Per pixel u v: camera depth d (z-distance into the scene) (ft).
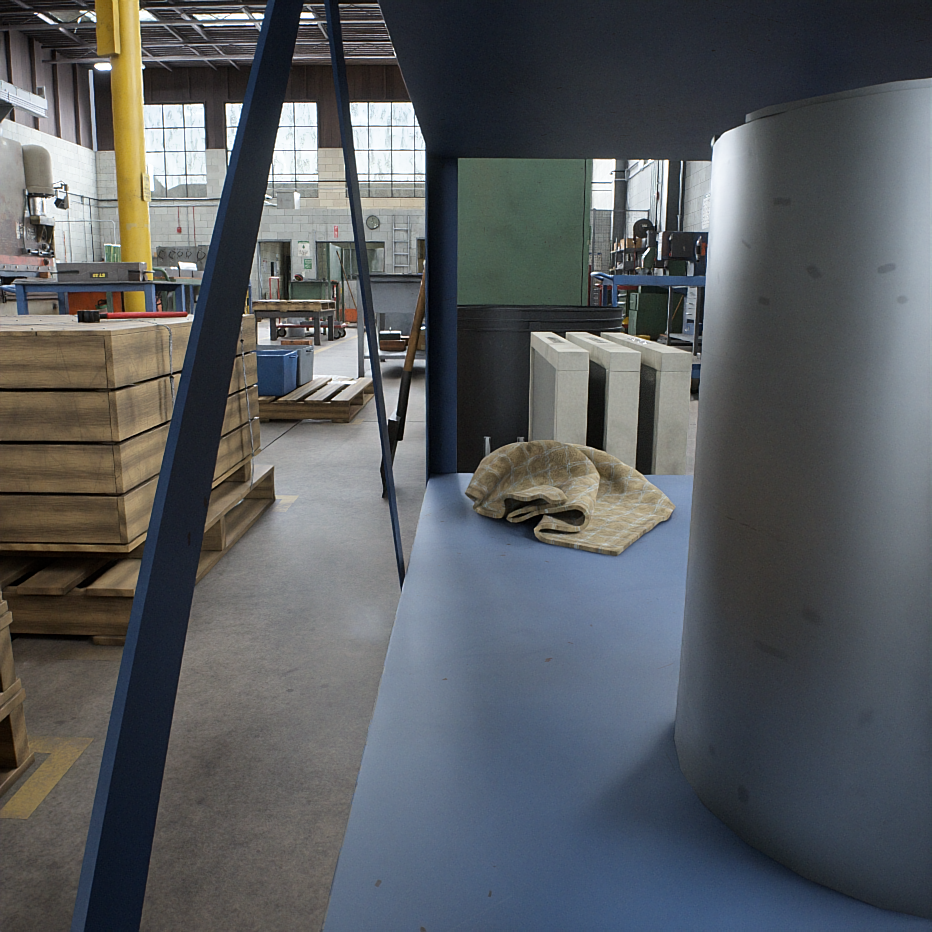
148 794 0.437
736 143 0.999
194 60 73.959
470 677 1.522
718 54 1.631
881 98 0.804
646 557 2.221
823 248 0.876
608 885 0.978
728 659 1.067
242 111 0.623
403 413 9.713
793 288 0.913
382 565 7.226
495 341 6.740
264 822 3.685
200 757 4.200
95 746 4.276
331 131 77.519
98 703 4.732
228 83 76.623
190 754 4.225
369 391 18.718
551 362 4.386
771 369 0.956
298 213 66.737
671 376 4.061
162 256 50.930
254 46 69.758
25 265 37.246
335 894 0.960
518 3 1.358
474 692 1.465
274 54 0.697
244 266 0.619
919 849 0.901
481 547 2.300
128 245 19.125
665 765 1.235
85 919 0.360
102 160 77.779
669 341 36.248
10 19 61.247
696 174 41.018
